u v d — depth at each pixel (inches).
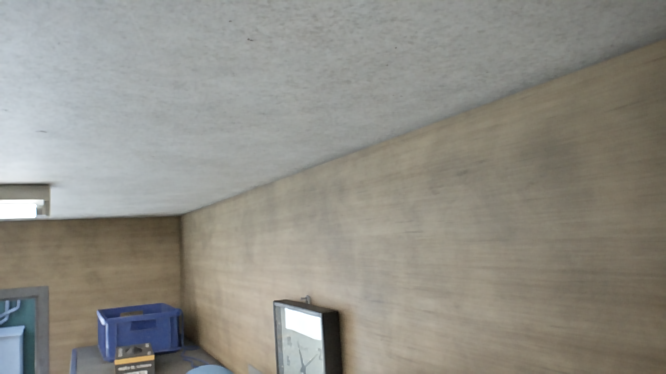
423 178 29.24
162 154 32.99
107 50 15.28
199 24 13.90
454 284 26.82
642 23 15.55
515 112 23.03
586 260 19.76
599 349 19.23
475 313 25.38
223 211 69.95
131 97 20.20
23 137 25.83
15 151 29.16
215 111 23.13
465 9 13.94
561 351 20.78
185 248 95.42
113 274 94.14
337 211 39.00
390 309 32.36
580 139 20.00
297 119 25.63
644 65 17.66
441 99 23.37
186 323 94.89
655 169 17.33
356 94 21.74
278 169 43.11
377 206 33.77
